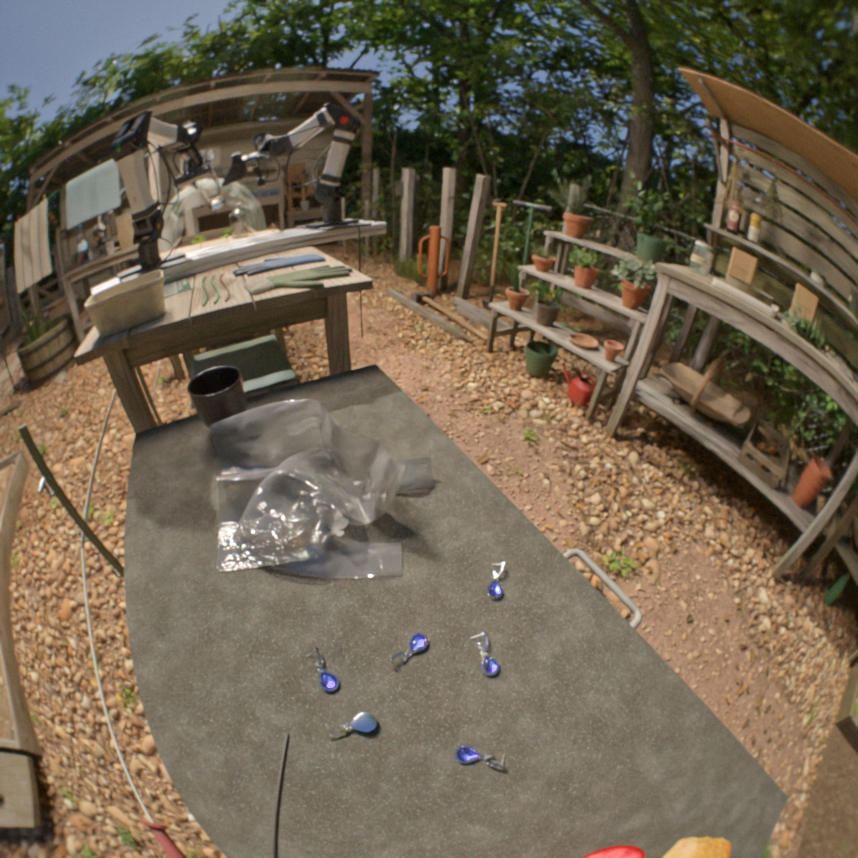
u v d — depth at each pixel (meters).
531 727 0.235
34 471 1.088
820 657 0.450
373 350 2.072
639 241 1.408
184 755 0.172
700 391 1.172
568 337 1.655
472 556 0.383
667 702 0.232
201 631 0.281
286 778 0.184
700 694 0.615
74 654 0.549
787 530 1.053
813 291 0.783
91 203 1.253
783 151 0.531
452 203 2.671
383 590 0.345
